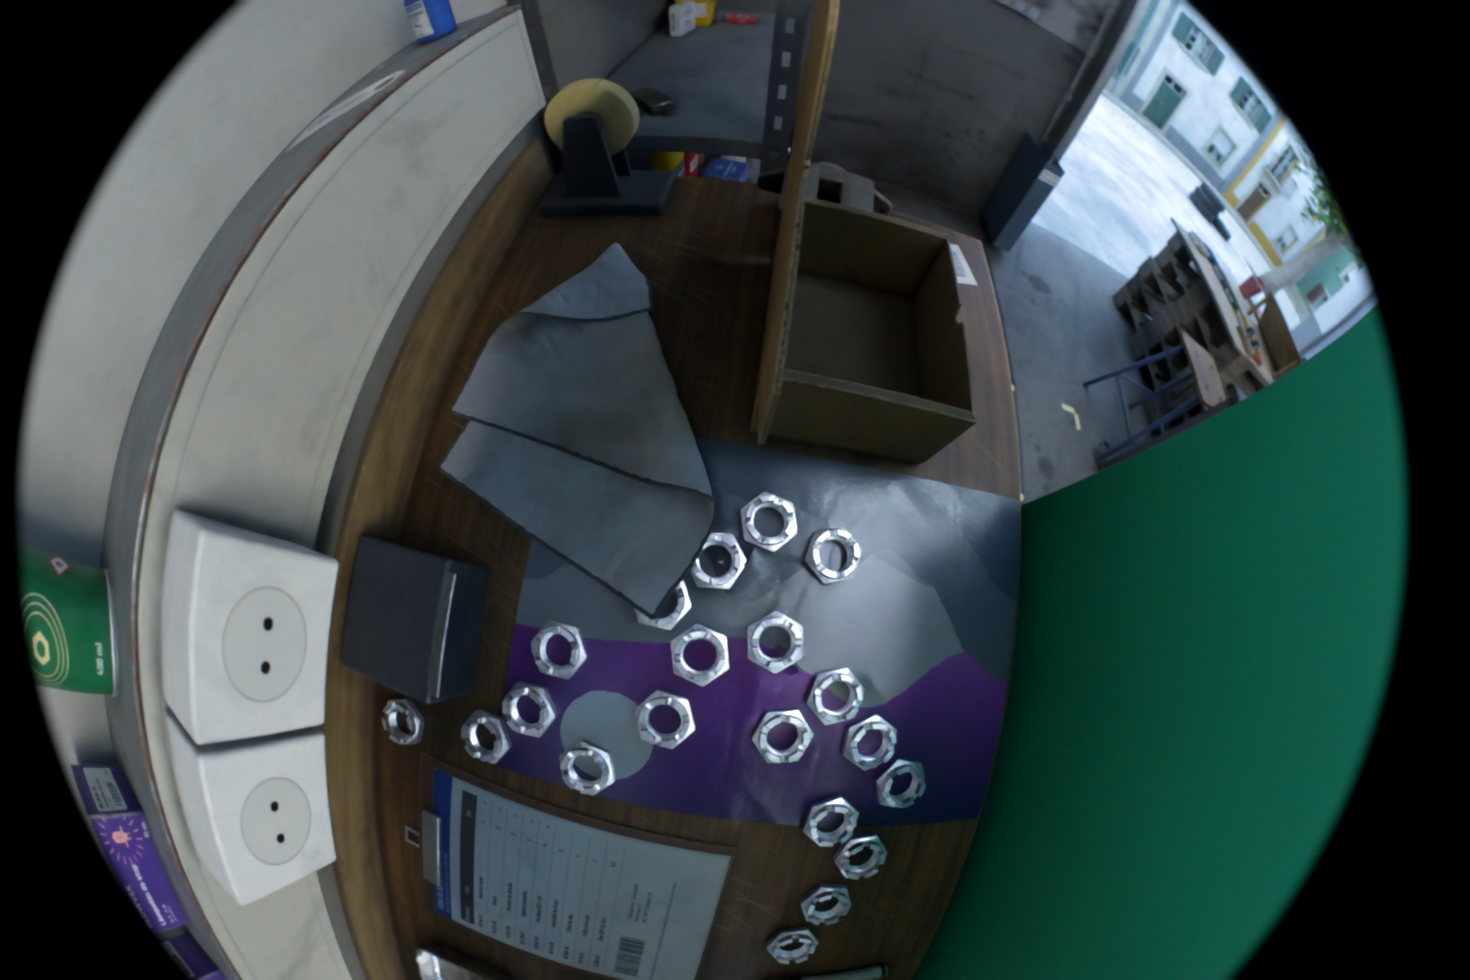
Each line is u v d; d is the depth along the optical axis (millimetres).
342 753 277
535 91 238
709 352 422
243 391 110
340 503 298
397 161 151
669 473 372
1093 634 297
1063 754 286
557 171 519
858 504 388
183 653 65
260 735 96
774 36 278
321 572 143
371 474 325
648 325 421
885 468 397
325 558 147
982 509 388
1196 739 140
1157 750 176
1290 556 89
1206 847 79
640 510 384
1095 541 319
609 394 407
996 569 375
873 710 348
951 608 368
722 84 495
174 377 70
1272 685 83
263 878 64
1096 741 250
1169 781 149
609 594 370
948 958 277
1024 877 254
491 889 296
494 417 404
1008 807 332
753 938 294
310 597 136
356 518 311
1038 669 368
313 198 109
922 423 318
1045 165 1016
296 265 118
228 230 92
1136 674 228
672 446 380
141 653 52
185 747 56
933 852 313
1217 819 84
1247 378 859
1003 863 295
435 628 289
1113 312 1574
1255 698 96
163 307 76
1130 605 256
